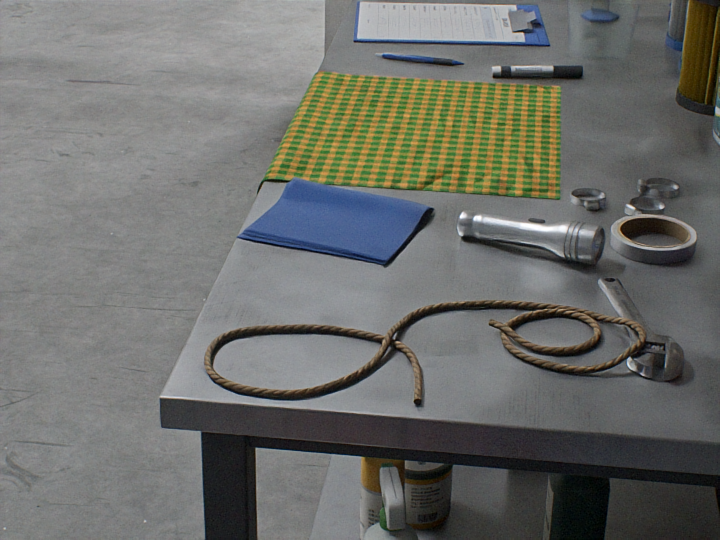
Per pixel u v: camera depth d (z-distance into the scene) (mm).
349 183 1747
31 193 3812
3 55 4859
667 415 1283
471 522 2205
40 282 3346
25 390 2913
